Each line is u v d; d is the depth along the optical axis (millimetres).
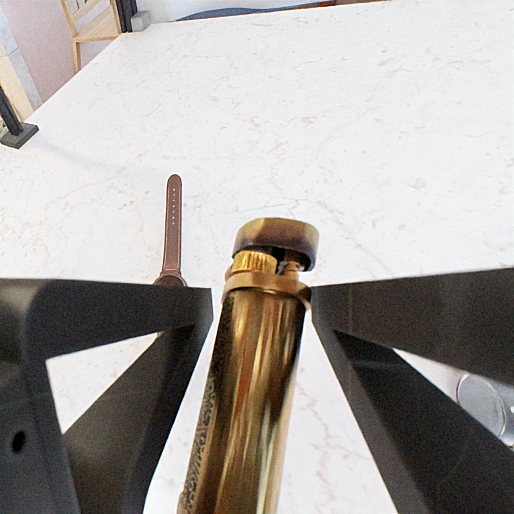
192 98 467
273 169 340
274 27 492
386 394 51
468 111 294
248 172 350
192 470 67
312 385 223
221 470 61
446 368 202
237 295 73
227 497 59
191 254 319
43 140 563
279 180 329
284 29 478
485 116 285
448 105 305
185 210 353
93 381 284
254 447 60
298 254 74
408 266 242
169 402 66
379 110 332
